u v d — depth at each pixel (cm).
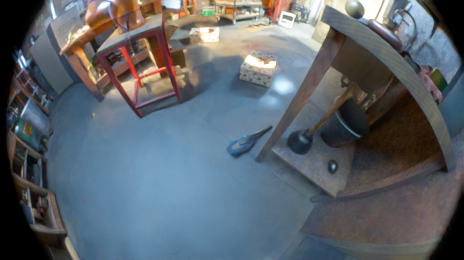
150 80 120.3
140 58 120.3
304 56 177.5
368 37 12.2
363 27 11.8
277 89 125.9
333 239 35.5
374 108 66.9
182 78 123.6
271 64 145.5
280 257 53.8
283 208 71.5
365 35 12.4
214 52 154.6
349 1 11.5
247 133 97.4
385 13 50.6
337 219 43.7
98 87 92.5
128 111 97.8
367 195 34.5
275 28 241.2
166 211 63.9
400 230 10.7
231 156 87.3
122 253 39.4
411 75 8.9
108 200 57.5
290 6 350.6
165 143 87.0
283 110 112.3
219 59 145.8
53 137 63.5
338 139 57.4
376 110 63.2
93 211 48.4
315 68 25.7
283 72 143.5
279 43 191.6
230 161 85.5
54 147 58.6
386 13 48.1
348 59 56.6
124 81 118.8
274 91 123.9
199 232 60.2
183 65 131.1
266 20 276.5
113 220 51.1
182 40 174.0
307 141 57.6
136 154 79.6
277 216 68.7
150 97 108.0
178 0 220.6
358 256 37.8
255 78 120.2
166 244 52.4
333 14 14.0
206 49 158.3
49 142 57.6
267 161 87.5
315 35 229.0
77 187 52.2
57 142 63.3
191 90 115.4
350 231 30.9
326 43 20.1
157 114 99.0
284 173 83.8
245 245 58.2
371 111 69.8
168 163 80.0
